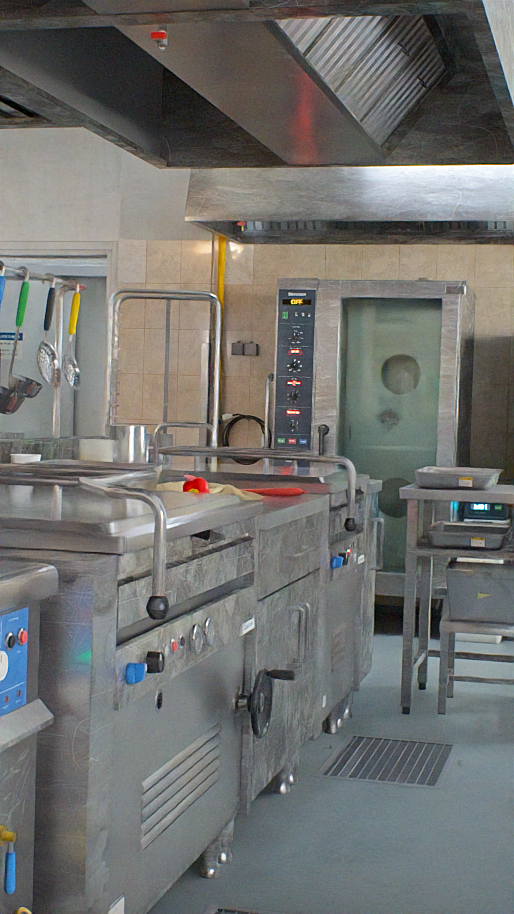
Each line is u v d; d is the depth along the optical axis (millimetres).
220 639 3103
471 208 6734
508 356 7743
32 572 2204
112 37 5018
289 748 3877
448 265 7810
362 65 4368
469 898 3331
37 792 2364
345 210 6884
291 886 3375
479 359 7782
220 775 3244
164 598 2471
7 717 2181
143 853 2704
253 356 8102
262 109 4417
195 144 5559
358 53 4267
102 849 2422
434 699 5602
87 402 10382
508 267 7729
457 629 5304
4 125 4797
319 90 4126
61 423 10326
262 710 3353
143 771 2684
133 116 5268
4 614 2166
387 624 7503
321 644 4280
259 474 4418
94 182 8316
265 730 3363
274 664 3655
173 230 8152
